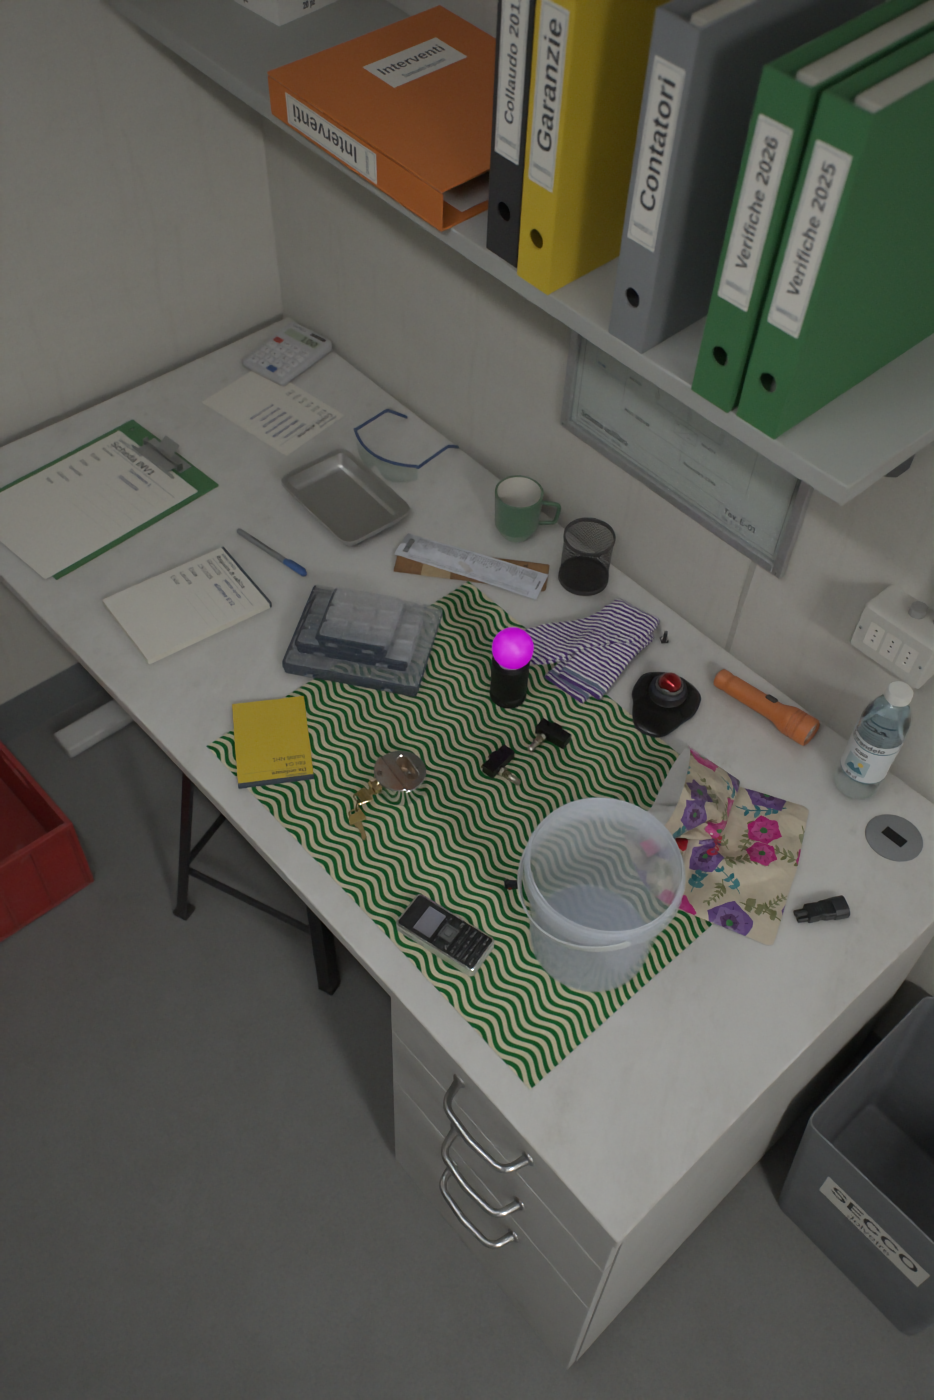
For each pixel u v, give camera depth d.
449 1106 1.624
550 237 1.373
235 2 1.799
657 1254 1.932
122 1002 2.367
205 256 2.302
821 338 1.216
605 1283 1.685
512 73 1.307
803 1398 2.024
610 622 1.963
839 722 1.888
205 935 2.455
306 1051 2.319
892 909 1.704
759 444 1.301
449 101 1.570
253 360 2.354
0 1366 2.014
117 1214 2.144
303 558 2.068
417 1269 2.105
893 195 1.139
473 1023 1.578
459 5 1.725
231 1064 2.301
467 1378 2.016
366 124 1.530
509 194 1.400
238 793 1.777
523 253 1.419
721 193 1.285
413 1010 1.586
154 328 2.319
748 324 1.227
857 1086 2.073
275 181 2.281
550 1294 1.846
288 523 2.117
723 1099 1.534
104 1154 2.201
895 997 2.159
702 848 1.735
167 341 2.356
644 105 1.196
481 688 1.910
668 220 1.249
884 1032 2.240
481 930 1.657
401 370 2.288
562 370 1.943
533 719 1.877
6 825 2.582
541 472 2.124
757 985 1.626
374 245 2.151
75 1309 2.060
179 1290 2.078
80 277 2.157
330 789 1.786
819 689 1.882
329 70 1.602
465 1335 2.051
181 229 2.235
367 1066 2.305
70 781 2.665
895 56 1.095
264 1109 2.253
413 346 2.218
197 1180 2.179
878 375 1.352
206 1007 2.365
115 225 2.144
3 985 2.383
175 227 2.224
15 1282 2.082
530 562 2.076
